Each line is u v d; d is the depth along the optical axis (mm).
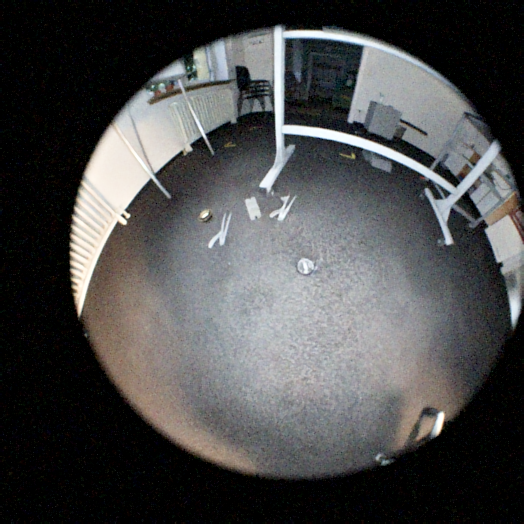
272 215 647
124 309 365
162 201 719
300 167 870
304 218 663
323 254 584
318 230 636
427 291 520
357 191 789
